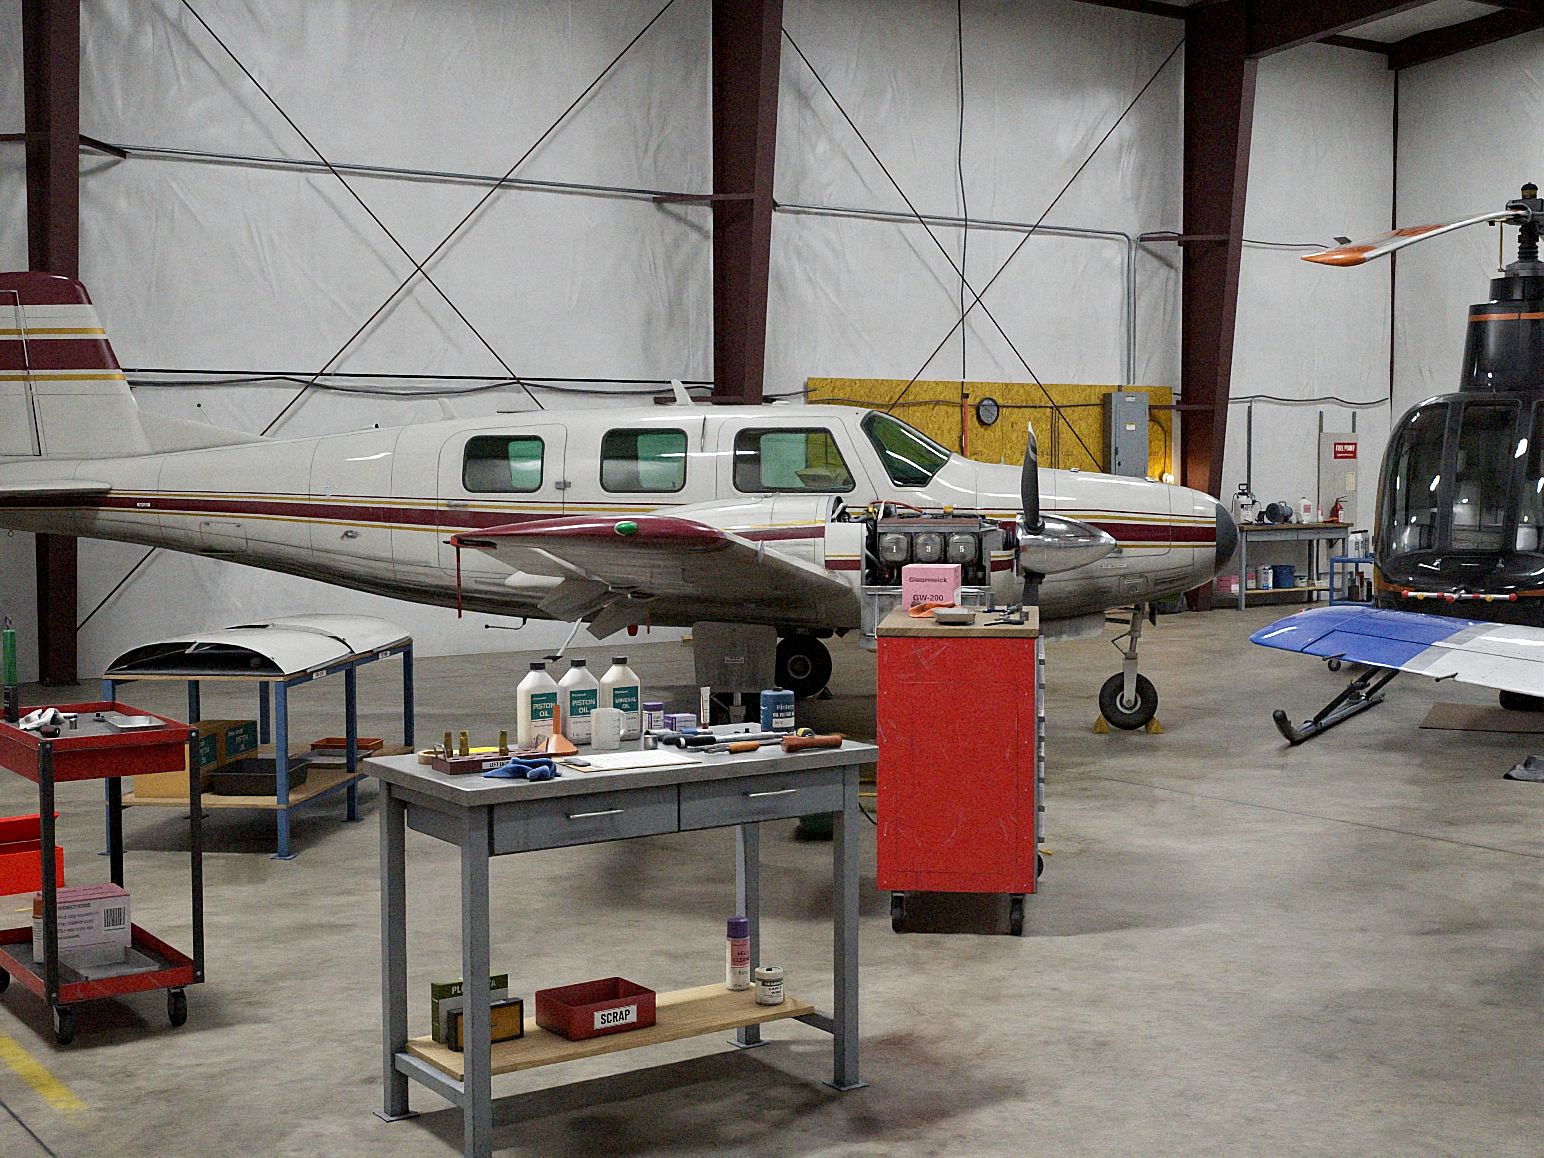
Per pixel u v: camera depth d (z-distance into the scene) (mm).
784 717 5550
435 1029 5176
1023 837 7039
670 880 8052
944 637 7030
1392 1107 5227
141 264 15608
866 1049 5750
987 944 6983
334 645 9175
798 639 14082
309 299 16402
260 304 16162
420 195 16917
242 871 8248
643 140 18111
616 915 7439
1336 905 7574
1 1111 5223
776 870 8241
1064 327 21116
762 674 11014
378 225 16702
